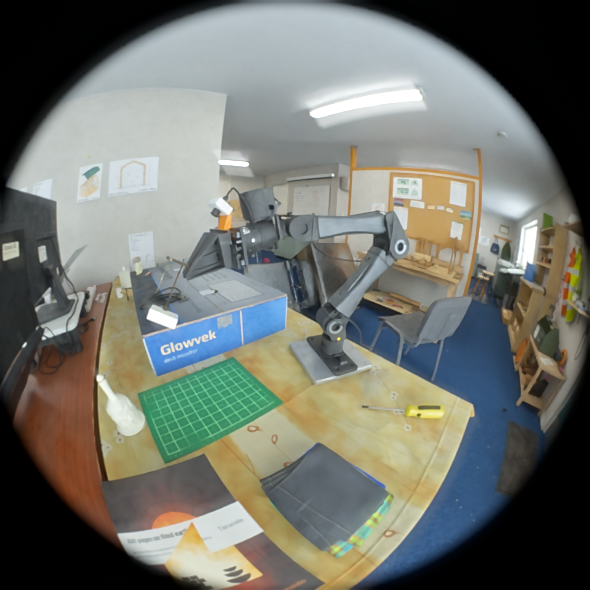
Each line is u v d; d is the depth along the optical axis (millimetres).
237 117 1830
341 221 441
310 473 271
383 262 499
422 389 475
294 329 777
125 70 450
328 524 178
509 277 3072
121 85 605
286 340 708
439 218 2055
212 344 585
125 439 285
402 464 284
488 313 2747
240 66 844
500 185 1968
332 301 553
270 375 546
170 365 508
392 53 507
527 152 671
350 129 2048
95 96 535
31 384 256
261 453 330
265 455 326
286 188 6051
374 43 460
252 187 5728
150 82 748
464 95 596
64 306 494
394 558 271
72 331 451
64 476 114
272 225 442
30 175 458
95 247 1152
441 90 695
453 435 313
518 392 1016
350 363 559
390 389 491
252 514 207
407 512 180
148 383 457
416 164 2821
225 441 346
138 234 1369
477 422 928
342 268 2206
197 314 558
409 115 1308
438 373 1517
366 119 1673
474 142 1228
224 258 373
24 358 169
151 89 847
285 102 1500
